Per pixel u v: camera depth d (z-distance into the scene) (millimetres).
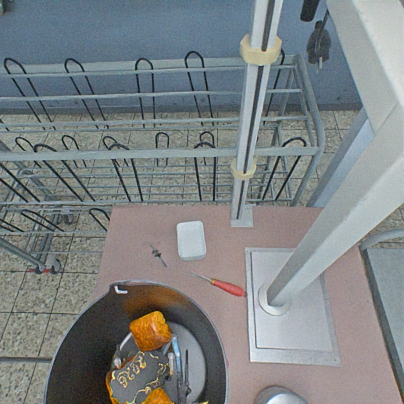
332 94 2282
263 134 2315
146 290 612
